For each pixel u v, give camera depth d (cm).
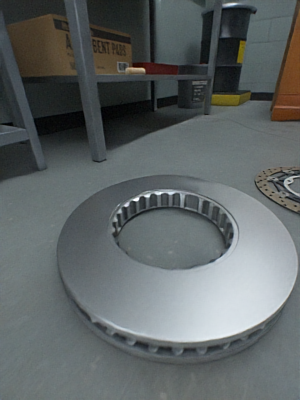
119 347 22.1
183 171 63.9
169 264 32.0
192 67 176.8
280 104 129.3
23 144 95.7
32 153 63.9
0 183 59.1
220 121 135.7
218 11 129.9
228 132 108.1
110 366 20.8
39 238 38.0
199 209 42.4
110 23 131.1
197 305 21.6
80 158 76.7
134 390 19.1
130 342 21.5
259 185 53.3
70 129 123.2
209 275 24.9
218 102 210.8
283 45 216.9
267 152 78.3
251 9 191.0
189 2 205.9
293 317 24.6
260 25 220.1
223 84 213.2
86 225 34.0
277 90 135.7
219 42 197.3
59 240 30.9
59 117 116.6
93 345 22.4
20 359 21.4
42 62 69.1
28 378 20.1
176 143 91.8
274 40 219.1
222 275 24.9
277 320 24.3
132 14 145.1
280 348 21.8
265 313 20.8
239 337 19.7
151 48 162.1
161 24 176.1
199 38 244.8
